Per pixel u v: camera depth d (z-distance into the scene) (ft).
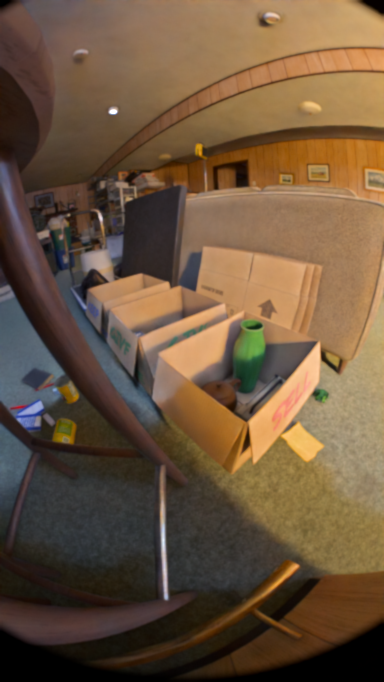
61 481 1.444
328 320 2.374
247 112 5.346
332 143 7.266
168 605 0.261
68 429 1.862
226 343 2.497
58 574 0.510
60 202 17.232
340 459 1.445
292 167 10.137
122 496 1.405
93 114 5.627
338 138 6.771
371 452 1.360
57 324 0.444
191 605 0.451
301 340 1.990
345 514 0.903
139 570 0.752
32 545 0.703
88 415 2.291
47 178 12.948
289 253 2.524
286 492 1.315
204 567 0.790
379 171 5.948
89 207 18.998
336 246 1.969
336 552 0.601
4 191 0.255
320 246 2.139
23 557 0.536
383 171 5.750
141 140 8.817
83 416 2.270
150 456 0.935
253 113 5.362
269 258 2.664
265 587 0.372
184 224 3.995
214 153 13.810
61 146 7.951
